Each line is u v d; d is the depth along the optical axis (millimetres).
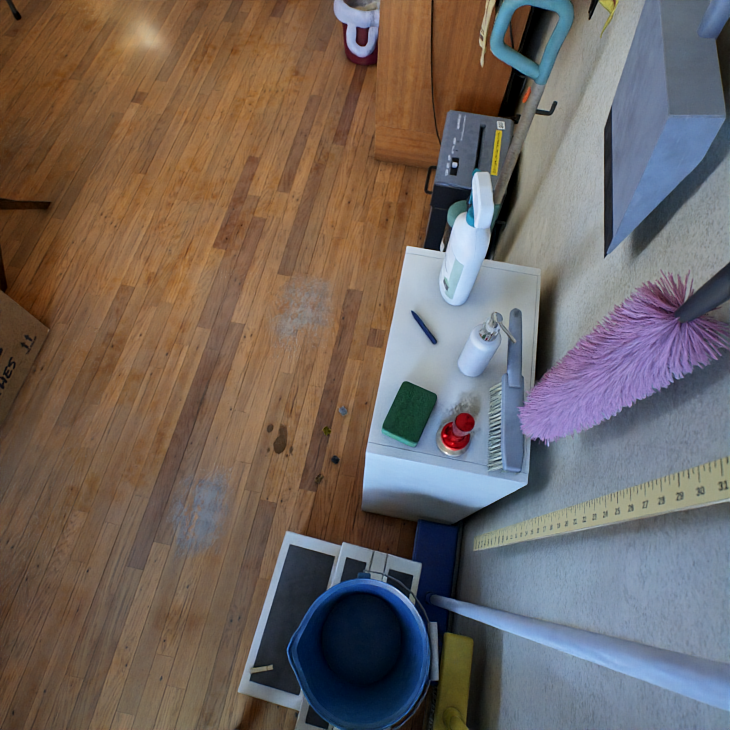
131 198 2034
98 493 1556
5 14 2497
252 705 1339
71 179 2068
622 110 633
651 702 440
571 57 1193
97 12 2516
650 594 472
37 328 1721
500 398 826
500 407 854
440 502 1124
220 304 1840
